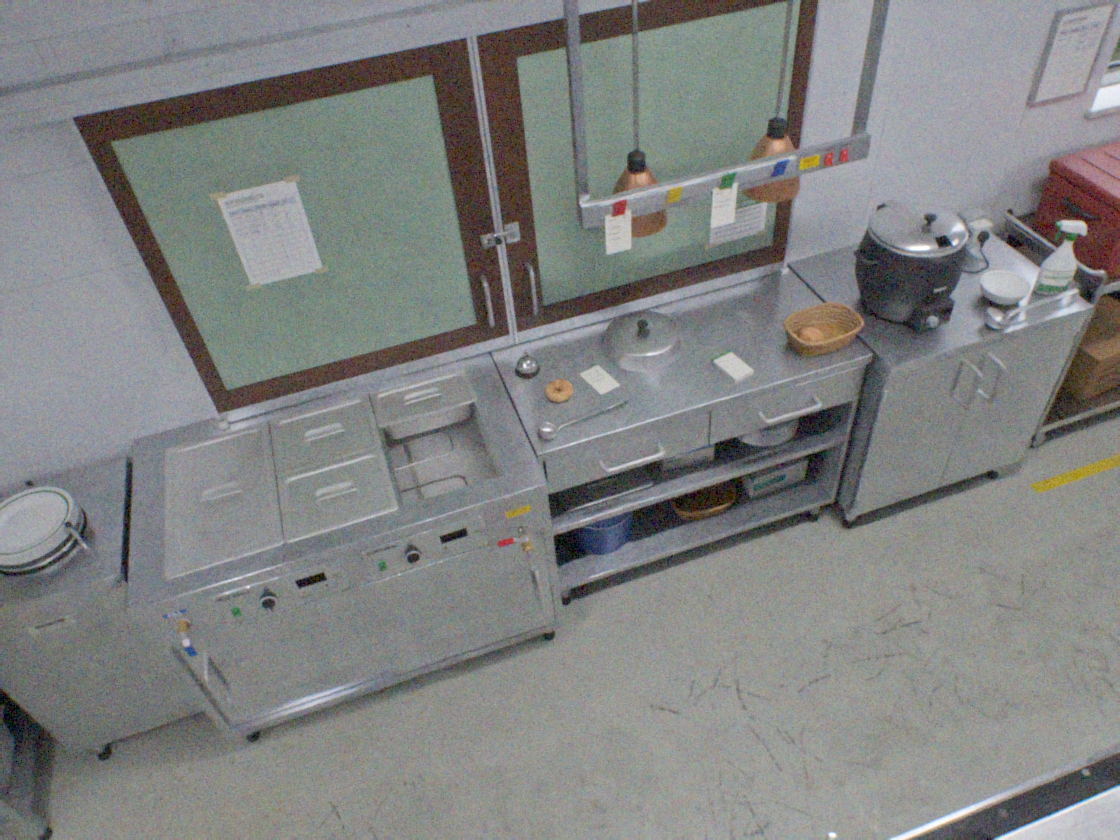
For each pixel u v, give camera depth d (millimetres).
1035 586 3118
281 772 2832
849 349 2781
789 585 3203
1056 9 2823
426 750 2848
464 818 2679
